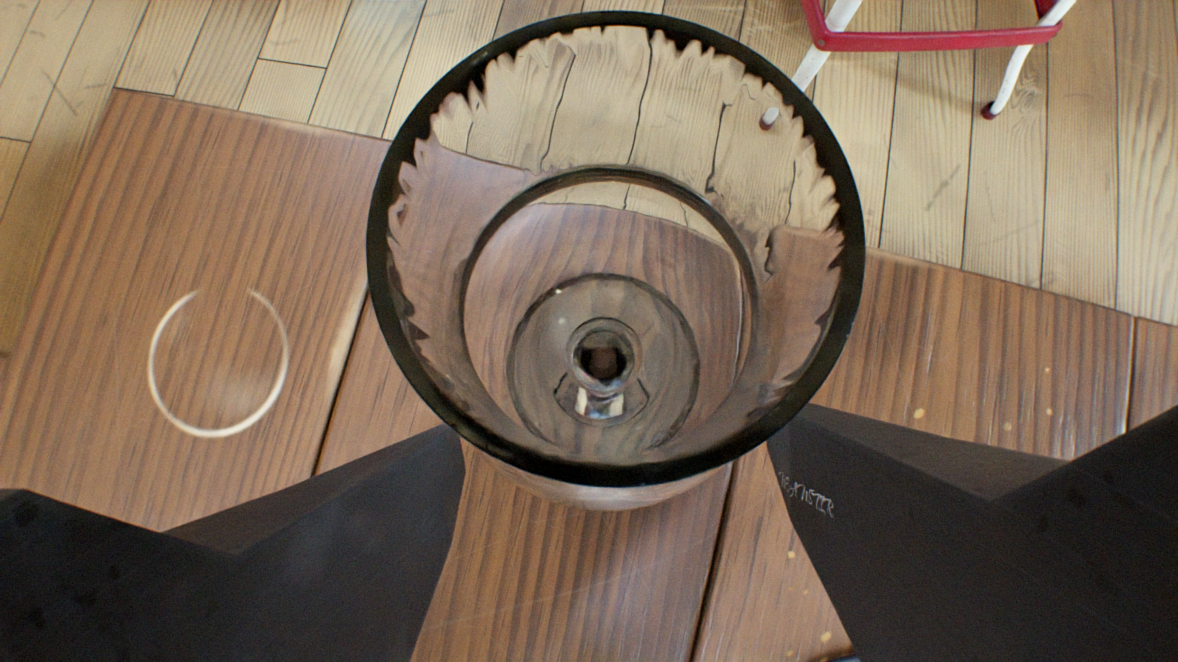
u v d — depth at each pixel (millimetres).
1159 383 205
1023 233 965
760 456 204
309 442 209
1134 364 208
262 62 1060
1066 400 205
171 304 220
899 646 65
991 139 996
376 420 210
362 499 74
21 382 216
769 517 201
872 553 70
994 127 1000
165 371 215
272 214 225
